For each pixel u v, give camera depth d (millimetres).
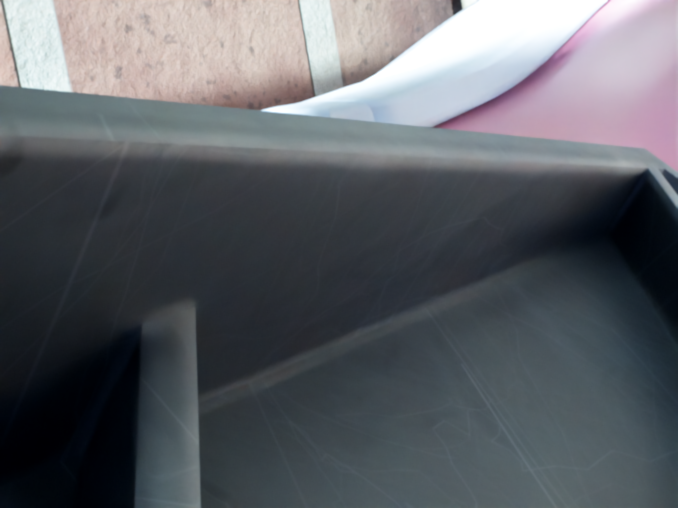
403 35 287
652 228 59
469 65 88
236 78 243
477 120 86
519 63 93
